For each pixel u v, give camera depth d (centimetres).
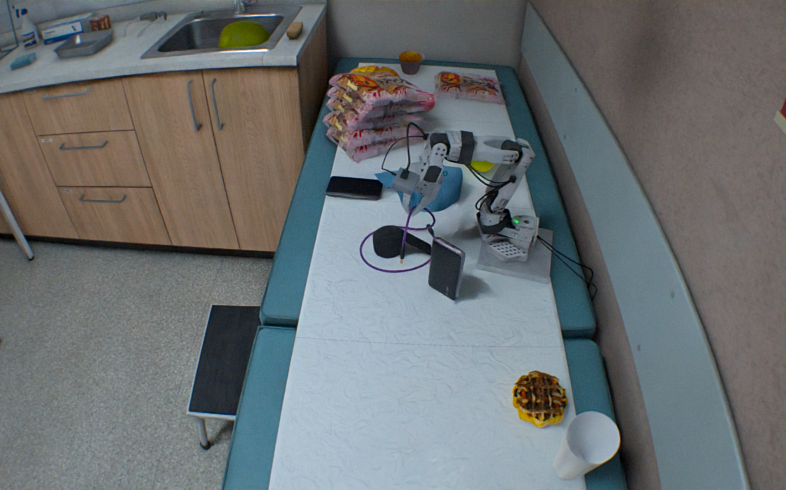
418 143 133.8
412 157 128.8
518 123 144.3
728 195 53.8
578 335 90.9
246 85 138.2
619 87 89.8
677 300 64.4
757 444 41.3
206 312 175.6
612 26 90.9
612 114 94.0
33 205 173.9
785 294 41.0
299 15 156.6
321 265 100.3
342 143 132.9
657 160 74.7
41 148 153.3
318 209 112.9
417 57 161.4
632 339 78.6
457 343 87.3
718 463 46.8
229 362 134.8
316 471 68.7
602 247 96.1
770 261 44.4
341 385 80.4
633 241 81.4
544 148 146.9
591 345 87.1
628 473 73.3
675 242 68.2
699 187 61.3
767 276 44.7
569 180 122.6
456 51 179.4
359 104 119.8
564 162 127.0
